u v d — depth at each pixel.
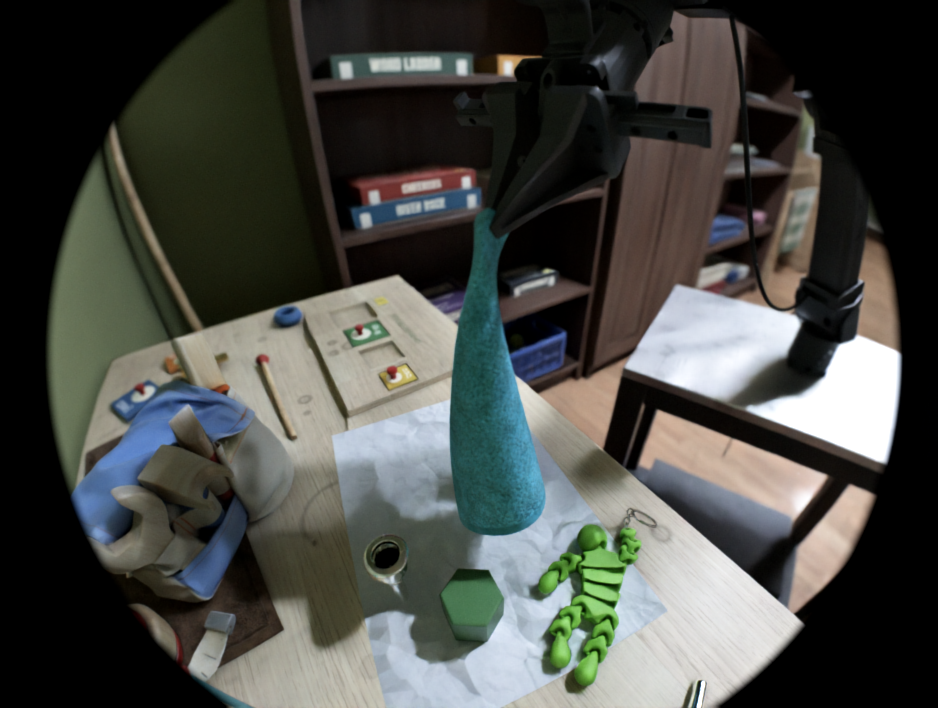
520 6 1.064
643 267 1.439
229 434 0.281
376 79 0.707
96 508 0.203
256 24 0.778
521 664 0.233
